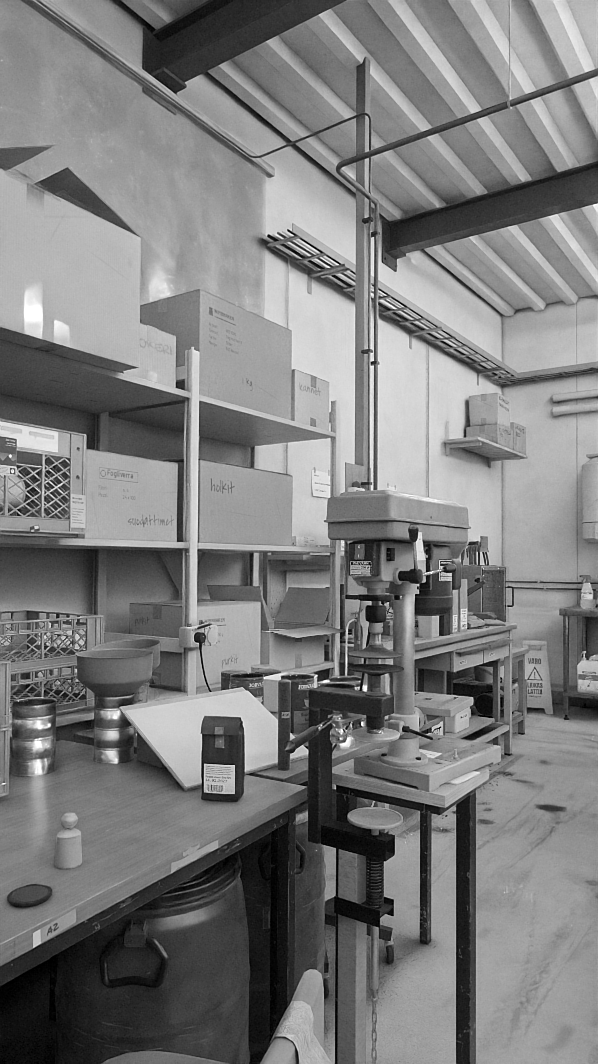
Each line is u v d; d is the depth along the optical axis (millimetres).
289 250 3909
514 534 6731
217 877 1442
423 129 3899
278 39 3270
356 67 3389
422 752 1634
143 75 3100
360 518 1415
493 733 4469
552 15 3068
